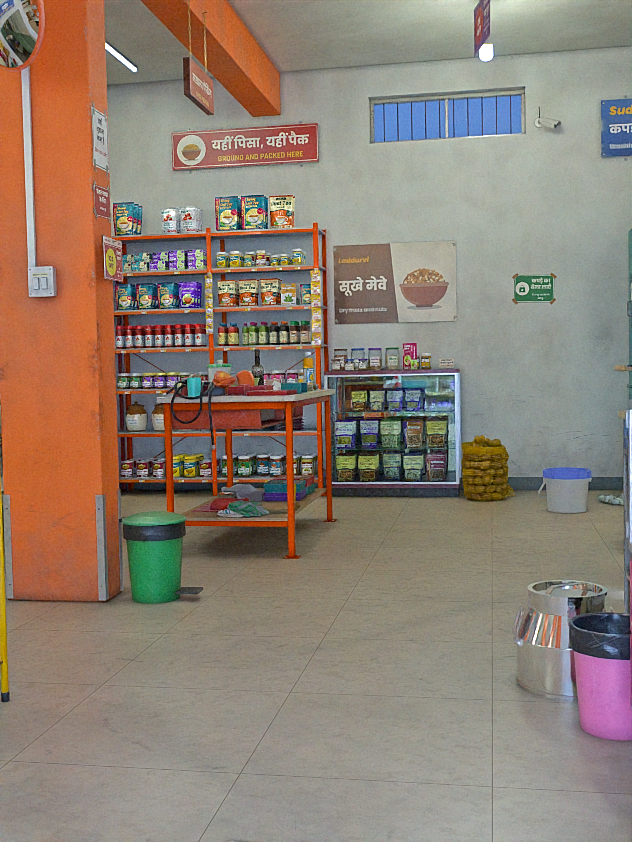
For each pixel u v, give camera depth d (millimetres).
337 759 2455
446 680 3054
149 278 8075
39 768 2438
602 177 7414
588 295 7477
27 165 4119
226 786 2310
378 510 6702
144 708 2856
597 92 7387
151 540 4100
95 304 4118
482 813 2143
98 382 4136
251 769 2405
